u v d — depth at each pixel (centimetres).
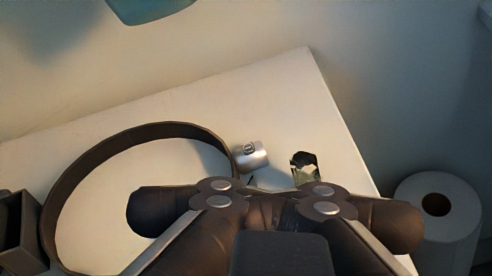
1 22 51.7
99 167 54.0
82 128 58.8
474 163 86.7
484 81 71.5
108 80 59.6
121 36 55.4
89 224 49.4
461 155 84.2
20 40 53.6
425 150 81.3
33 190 54.4
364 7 58.3
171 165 51.5
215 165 50.0
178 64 59.7
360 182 44.4
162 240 12.2
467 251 78.4
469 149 83.3
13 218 49.3
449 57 66.7
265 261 6.7
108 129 57.5
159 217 14.8
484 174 89.9
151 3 38.3
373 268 11.0
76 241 48.4
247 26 57.4
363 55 63.8
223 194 14.8
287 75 55.6
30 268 46.0
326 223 13.1
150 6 38.6
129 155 54.0
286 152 48.7
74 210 51.0
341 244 12.1
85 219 49.9
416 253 80.4
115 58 57.5
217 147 50.9
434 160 83.9
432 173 82.3
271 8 56.2
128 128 56.8
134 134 53.4
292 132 50.1
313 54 62.2
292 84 54.5
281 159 48.3
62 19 52.7
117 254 46.2
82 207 51.0
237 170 47.9
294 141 49.3
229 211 13.7
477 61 68.2
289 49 61.0
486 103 75.2
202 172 49.8
